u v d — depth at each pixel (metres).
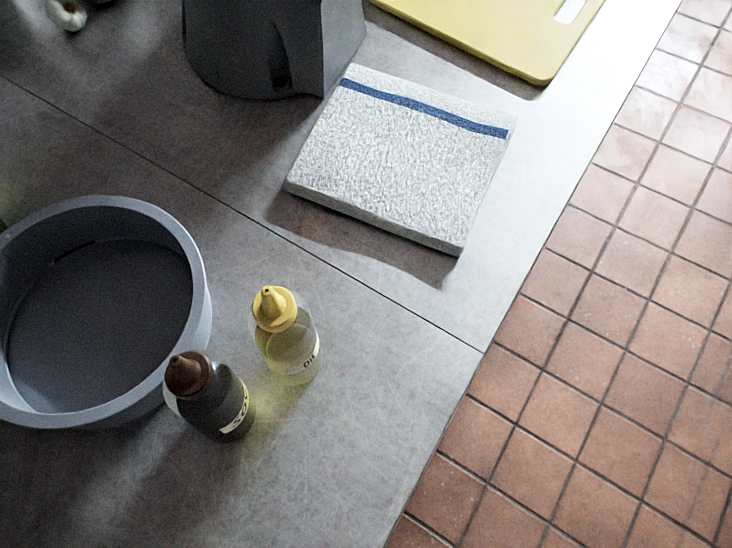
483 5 0.945
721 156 1.920
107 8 0.970
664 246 1.806
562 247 1.811
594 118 0.877
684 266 1.781
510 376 1.662
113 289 0.785
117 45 0.942
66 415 0.646
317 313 0.769
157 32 0.951
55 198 0.840
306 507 0.681
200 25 0.847
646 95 2.016
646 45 0.924
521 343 1.698
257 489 0.689
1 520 0.685
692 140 1.945
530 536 1.511
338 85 0.889
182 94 0.906
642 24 0.940
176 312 0.772
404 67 0.920
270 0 0.795
